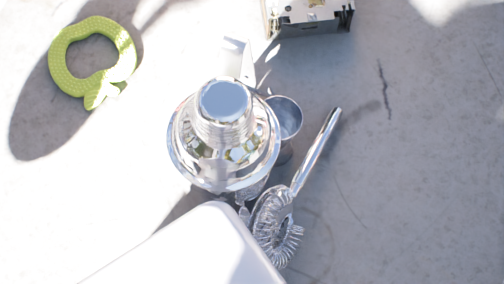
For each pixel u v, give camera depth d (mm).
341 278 929
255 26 1022
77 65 1002
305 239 942
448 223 951
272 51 1012
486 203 959
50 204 948
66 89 983
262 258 724
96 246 935
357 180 964
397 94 998
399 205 956
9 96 988
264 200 955
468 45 1020
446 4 1037
